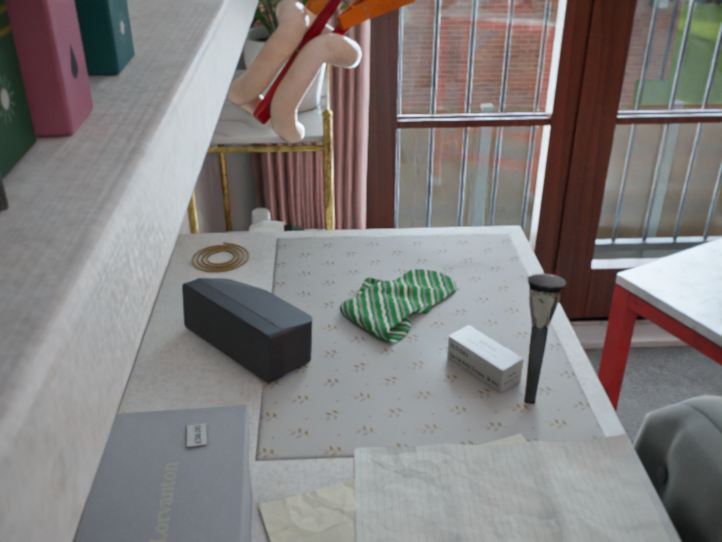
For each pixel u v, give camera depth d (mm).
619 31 1846
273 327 850
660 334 2223
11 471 81
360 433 794
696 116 1969
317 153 1725
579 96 1922
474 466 751
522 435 791
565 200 2055
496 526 682
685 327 1031
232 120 1258
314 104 1306
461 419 812
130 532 549
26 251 114
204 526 553
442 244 1156
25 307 101
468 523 683
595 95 1911
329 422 809
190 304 934
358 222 1814
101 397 114
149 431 641
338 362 900
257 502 713
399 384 864
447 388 858
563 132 1968
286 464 756
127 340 129
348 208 1793
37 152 150
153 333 953
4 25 139
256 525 689
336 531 682
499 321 975
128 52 205
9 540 80
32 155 148
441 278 1064
